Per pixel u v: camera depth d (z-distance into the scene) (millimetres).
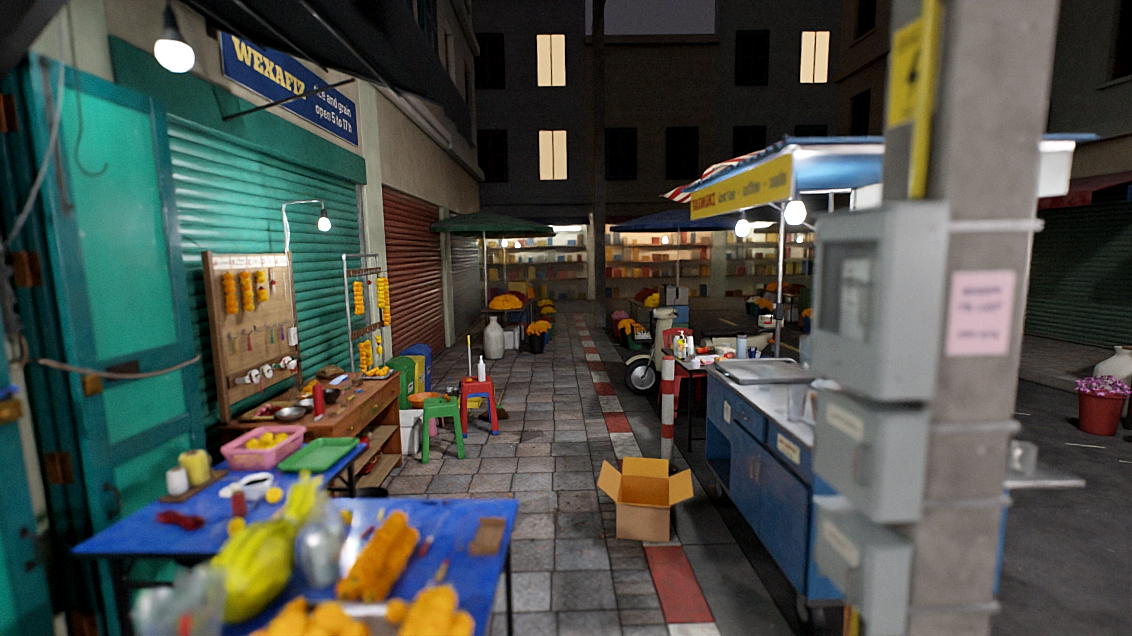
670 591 2475
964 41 1140
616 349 8518
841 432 1398
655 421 4922
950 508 1296
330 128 4264
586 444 4379
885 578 1309
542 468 3909
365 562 1352
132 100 1973
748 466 2602
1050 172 1904
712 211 2745
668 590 2483
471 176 11741
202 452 2024
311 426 2716
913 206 1149
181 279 2216
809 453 2008
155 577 2049
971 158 1176
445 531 1678
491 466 3963
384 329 5561
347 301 3988
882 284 1180
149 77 2346
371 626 1254
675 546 2849
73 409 1769
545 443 4407
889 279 1173
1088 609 2304
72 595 1832
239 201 3150
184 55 1687
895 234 1157
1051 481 1639
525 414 5215
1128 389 4256
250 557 1267
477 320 12483
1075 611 2293
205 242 2835
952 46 1148
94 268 1803
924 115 1196
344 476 3057
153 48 2399
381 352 4489
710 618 2290
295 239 3822
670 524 3077
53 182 1648
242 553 1262
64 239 1681
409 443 4205
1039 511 3150
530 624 2277
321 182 4272
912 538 1312
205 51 2760
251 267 3001
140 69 2295
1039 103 1162
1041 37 1142
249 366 2962
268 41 2825
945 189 1187
